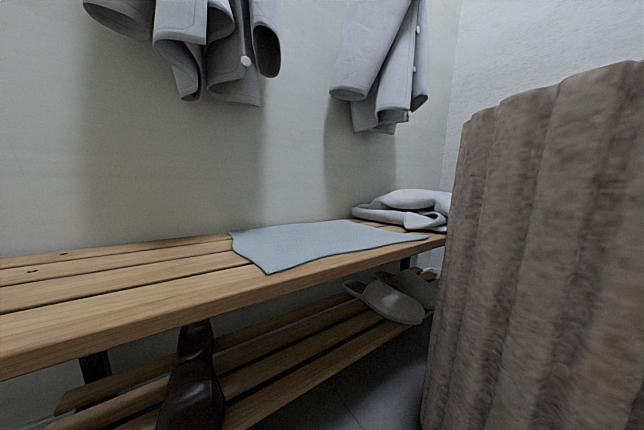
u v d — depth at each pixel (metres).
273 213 0.577
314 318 0.549
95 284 0.230
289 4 0.507
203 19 0.274
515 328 0.219
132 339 0.171
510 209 0.221
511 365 0.224
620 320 0.167
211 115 0.458
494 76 0.816
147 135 0.405
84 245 0.383
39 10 0.314
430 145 0.934
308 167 0.612
